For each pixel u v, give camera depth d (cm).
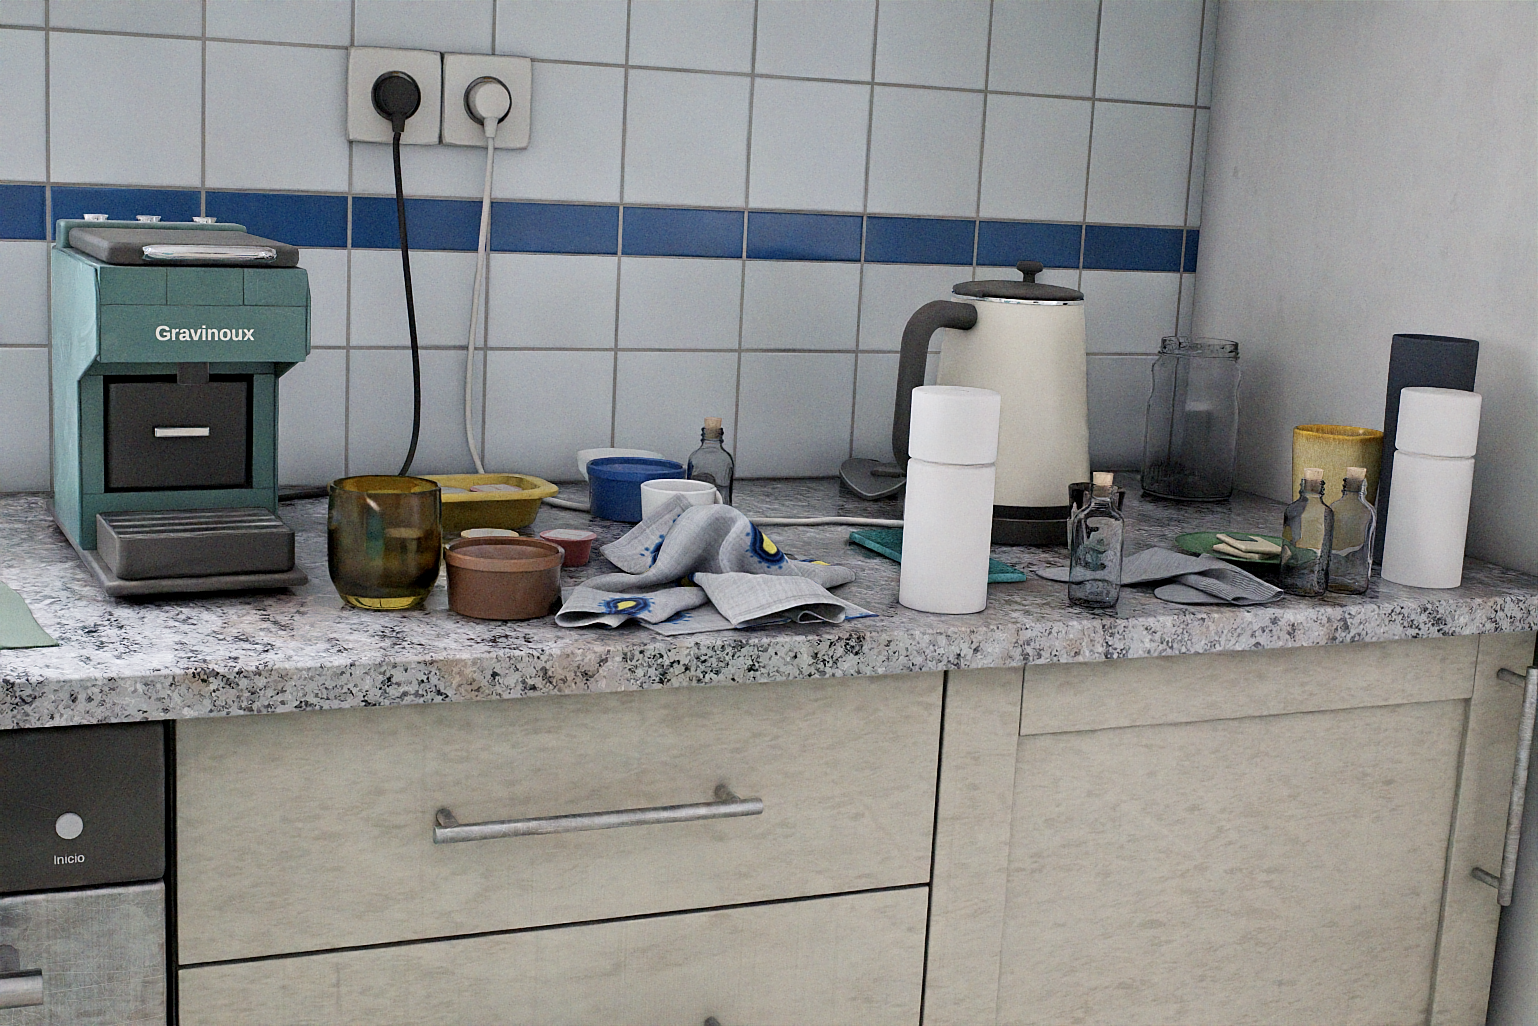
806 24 190.8
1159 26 206.6
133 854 120.8
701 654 131.2
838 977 144.9
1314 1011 165.5
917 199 199.1
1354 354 190.7
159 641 123.9
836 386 199.4
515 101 179.5
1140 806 153.9
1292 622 150.8
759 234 193.0
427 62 175.6
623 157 185.9
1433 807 166.6
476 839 127.0
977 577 143.3
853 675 136.1
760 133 191.0
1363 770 162.6
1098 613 145.8
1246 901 160.2
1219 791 156.8
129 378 149.1
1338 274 192.6
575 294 186.6
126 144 168.0
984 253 203.4
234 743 123.5
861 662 136.2
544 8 180.2
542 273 184.9
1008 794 147.8
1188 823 156.2
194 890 124.2
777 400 197.1
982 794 146.9
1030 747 148.7
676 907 138.3
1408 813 165.5
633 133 185.9
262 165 172.8
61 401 146.5
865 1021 146.6
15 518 159.3
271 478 146.9
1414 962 169.2
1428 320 181.1
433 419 183.4
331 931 128.4
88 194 167.5
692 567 144.4
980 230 202.7
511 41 179.6
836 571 149.1
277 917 126.8
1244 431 207.2
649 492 156.5
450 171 179.6
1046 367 170.2
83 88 165.7
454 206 180.4
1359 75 188.9
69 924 120.5
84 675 115.5
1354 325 190.6
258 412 145.5
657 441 192.8
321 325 177.6
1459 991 171.1
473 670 125.0
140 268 130.5
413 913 130.5
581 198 185.1
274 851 125.9
